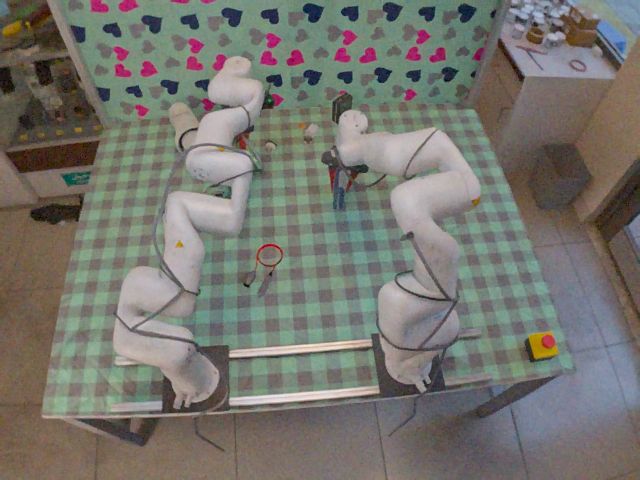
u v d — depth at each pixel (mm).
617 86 1950
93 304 1268
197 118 1704
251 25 1411
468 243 1404
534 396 1843
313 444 1741
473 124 1711
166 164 1571
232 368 1176
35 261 2180
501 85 2189
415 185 773
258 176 1543
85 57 1428
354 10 1397
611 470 1649
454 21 1452
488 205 1490
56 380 1138
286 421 1790
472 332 1222
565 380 1879
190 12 1345
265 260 1361
